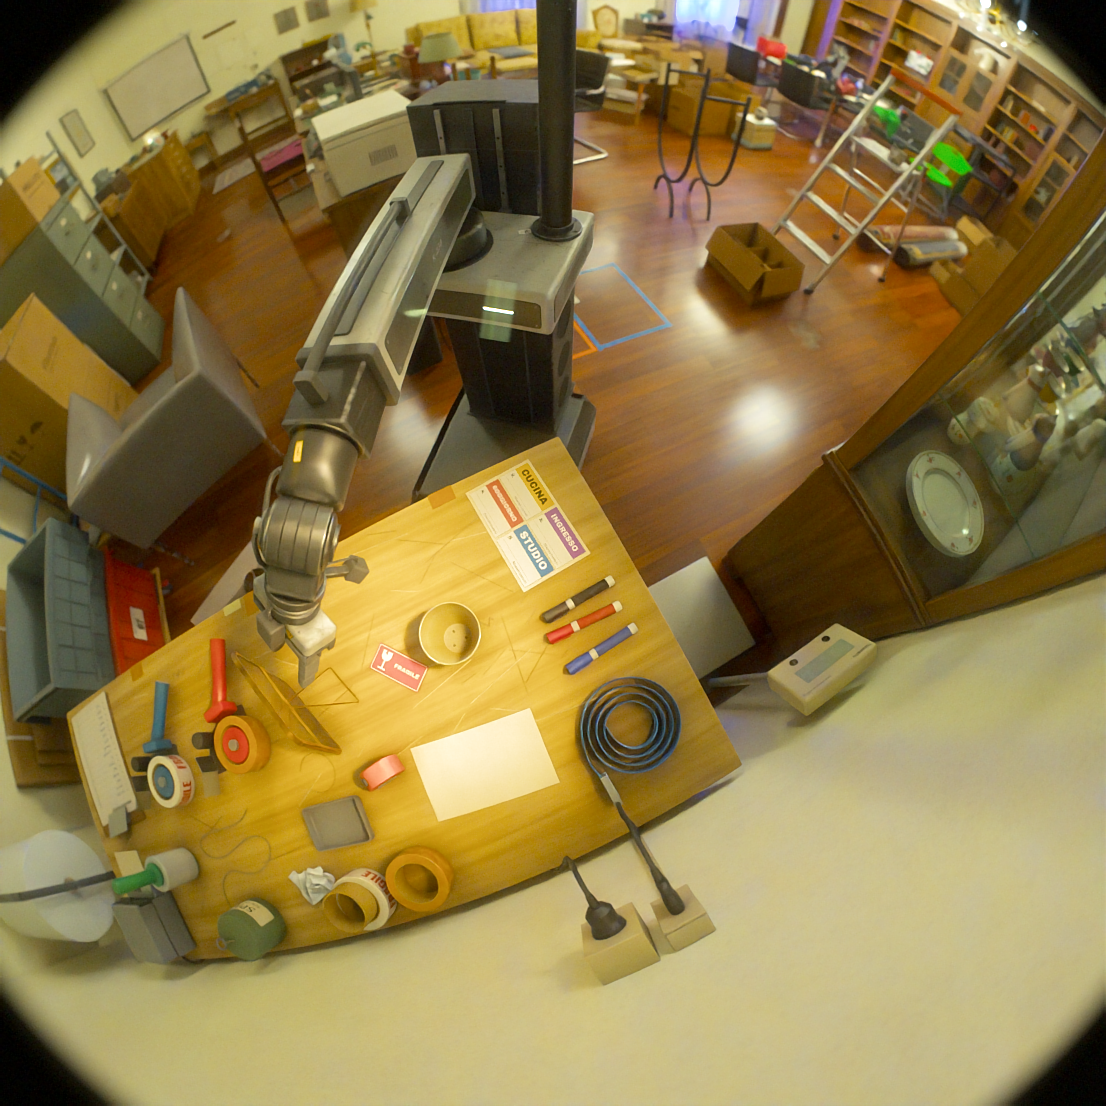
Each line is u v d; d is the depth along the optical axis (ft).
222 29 4.535
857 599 3.105
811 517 3.278
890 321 6.608
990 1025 0.207
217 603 4.646
